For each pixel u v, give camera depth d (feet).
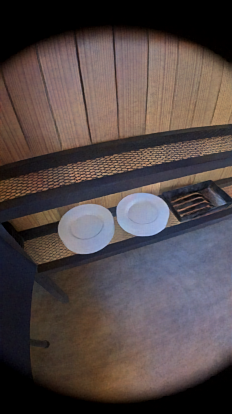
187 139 1.338
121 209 1.728
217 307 2.022
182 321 1.958
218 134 1.526
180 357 1.690
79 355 1.772
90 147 1.308
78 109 1.133
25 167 1.183
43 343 1.724
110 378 1.596
